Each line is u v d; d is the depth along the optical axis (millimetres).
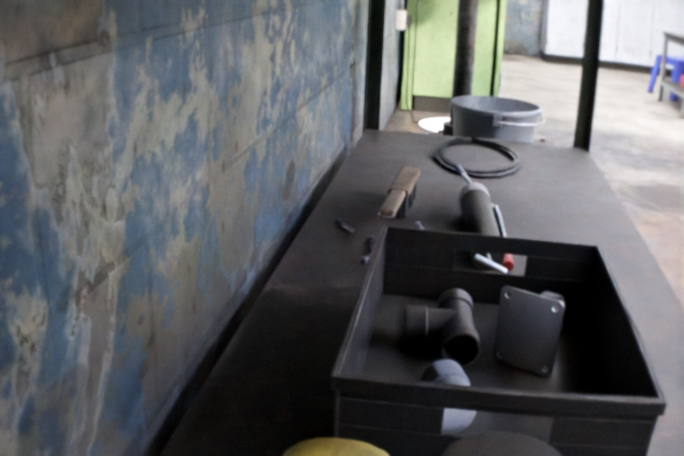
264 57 1102
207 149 885
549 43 5854
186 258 846
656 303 1095
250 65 1031
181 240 824
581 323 987
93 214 600
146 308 735
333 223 1376
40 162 504
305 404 809
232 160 994
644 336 989
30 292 504
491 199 1564
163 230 766
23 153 479
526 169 1817
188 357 877
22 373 495
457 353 886
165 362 799
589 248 989
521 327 853
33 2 462
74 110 547
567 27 5786
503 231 1322
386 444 668
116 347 665
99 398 631
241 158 1036
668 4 5584
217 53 882
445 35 3381
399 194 1357
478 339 859
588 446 642
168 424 817
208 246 924
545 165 1866
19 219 482
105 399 644
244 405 799
